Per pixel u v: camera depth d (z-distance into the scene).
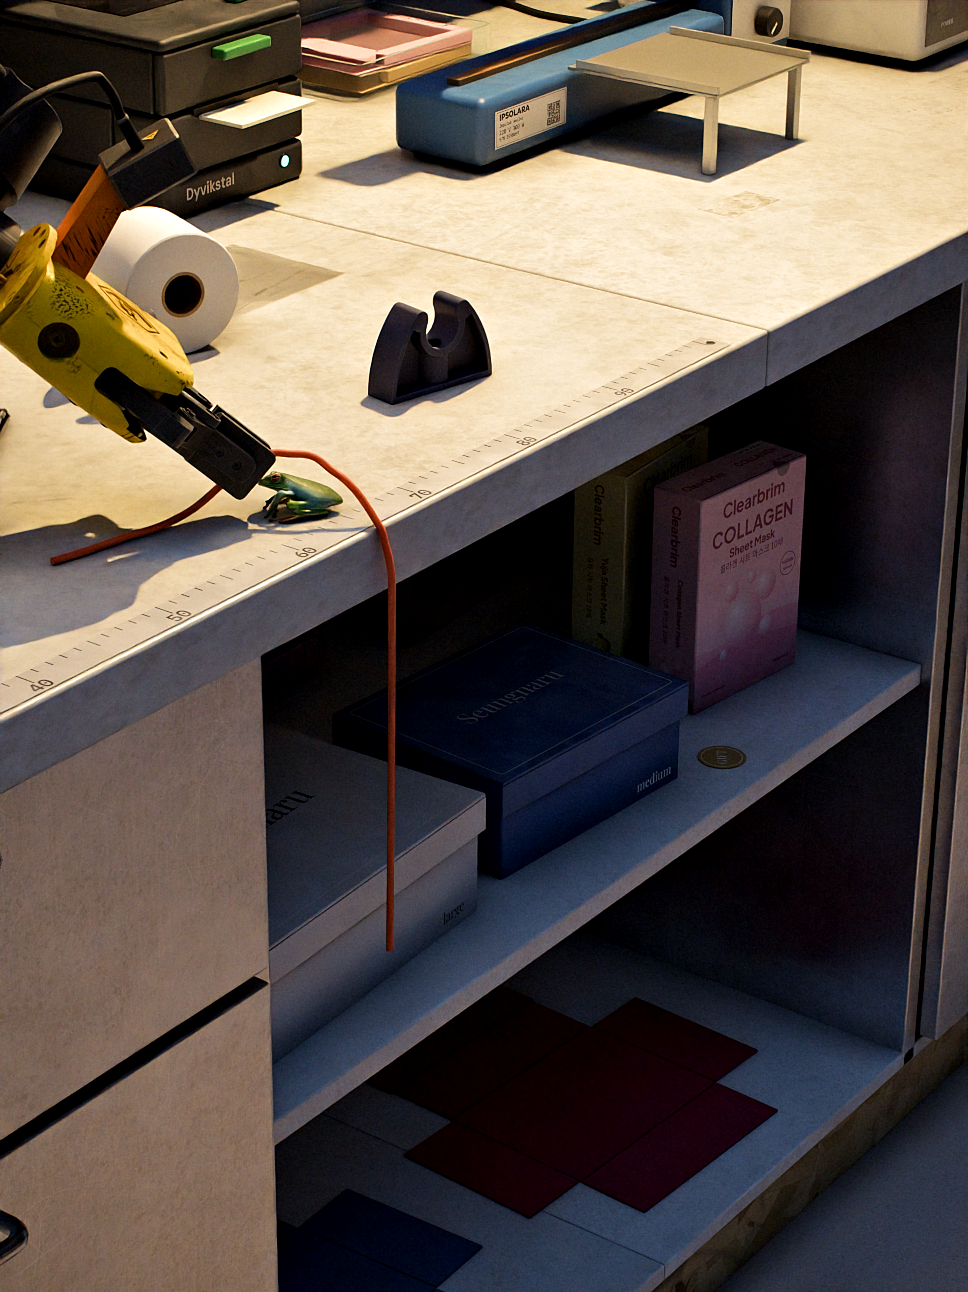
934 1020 2.550
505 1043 2.558
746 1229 2.489
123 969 1.623
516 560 2.544
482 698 2.168
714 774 2.235
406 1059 2.535
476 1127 2.448
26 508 1.671
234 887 1.685
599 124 2.361
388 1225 2.329
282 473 1.663
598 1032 2.575
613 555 2.315
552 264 2.054
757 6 2.478
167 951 1.651
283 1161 2.408
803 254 2.078
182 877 1.644
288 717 2.312
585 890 2.081
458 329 1.832
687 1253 2.318
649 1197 2.364
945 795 2.463
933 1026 2.553
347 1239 2.313
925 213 2.163
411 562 1.684
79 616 1.546
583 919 2.071
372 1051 1.901
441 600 2.500
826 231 2.124
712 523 2.262
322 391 1.836
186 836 1.637
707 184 2.221
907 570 2.382
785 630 2.380
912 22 2.486
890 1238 2.539
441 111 2.231
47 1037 1.586
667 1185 2.379
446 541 1.707
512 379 1.856
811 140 2.326
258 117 2.112
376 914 1.946
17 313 1.547
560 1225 2.335
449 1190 2.375
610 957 2.688
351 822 1.982
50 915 1.562
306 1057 1.894
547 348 1.906
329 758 2.062
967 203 2.185
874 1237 2.540
